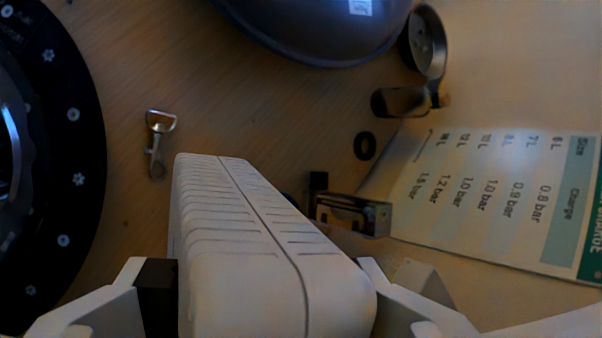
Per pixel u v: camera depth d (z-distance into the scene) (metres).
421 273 0.146
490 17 0.592
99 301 0.065
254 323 0.052
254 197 0.101
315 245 0.075
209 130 0.304
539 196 0.292
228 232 0.073
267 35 0.277
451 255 0.309
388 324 0.078
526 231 0.277
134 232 0.265
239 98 0.321
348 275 0.064
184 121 0.288
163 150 0.278
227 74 0.310
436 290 0.150
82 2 0.220
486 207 0.319
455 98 0.475
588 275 0.217
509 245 0.277
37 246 0.202
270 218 0.085
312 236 0.079
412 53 0.449
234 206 0.090
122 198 0.257
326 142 0.399
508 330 0.053
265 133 0.344
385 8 0.326
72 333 0.053
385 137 0.470
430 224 0.343
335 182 0.413
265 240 0.071
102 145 0.232
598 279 0.210
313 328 0.056
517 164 0.332
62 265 0.214
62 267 0.214
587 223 0.245
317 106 0.385
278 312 0.054
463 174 0.365
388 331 0.078
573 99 0.348
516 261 0.263
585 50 0.389
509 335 0.051
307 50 0.301
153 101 0.268
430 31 0.513
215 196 0.094
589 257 0.226
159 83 0.270
